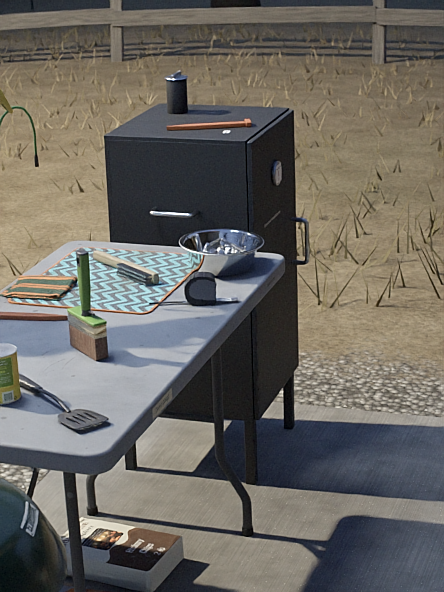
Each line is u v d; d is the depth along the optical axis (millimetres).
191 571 3624
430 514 3859
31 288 3443
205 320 3231
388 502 3938
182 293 3409
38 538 2238
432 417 4458
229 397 4001
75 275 3551
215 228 3845
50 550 2258
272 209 3966
